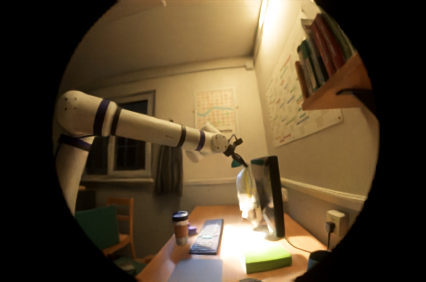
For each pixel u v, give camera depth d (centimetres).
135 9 105.0
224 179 150.0
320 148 61.5
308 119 69.4
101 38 129.9
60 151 41.9
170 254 60.0
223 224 93.9
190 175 156.4
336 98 31.7
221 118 165.3
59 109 34.6
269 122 137.9
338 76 24.2
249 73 174.6
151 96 186.3
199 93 174.5
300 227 76.1
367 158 35.7
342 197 44.7
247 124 161.8
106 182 163.9
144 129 49.9
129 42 143.9
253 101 166.7
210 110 168.6
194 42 155.6
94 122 40.5
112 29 123.0
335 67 27.3
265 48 125.2
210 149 65.9
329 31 26.7
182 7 113.9
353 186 41.7
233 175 152.0
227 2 112.2
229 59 181.4
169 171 149.0
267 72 128.8
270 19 101.6
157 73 187.9
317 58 32.5
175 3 109.4
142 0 98.1
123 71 190.2
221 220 97.7
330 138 54.1
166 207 151.6
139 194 157.2
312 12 51.0
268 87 129.9
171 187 149.1
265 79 137.5
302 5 56.6
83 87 199.4
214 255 58.7
